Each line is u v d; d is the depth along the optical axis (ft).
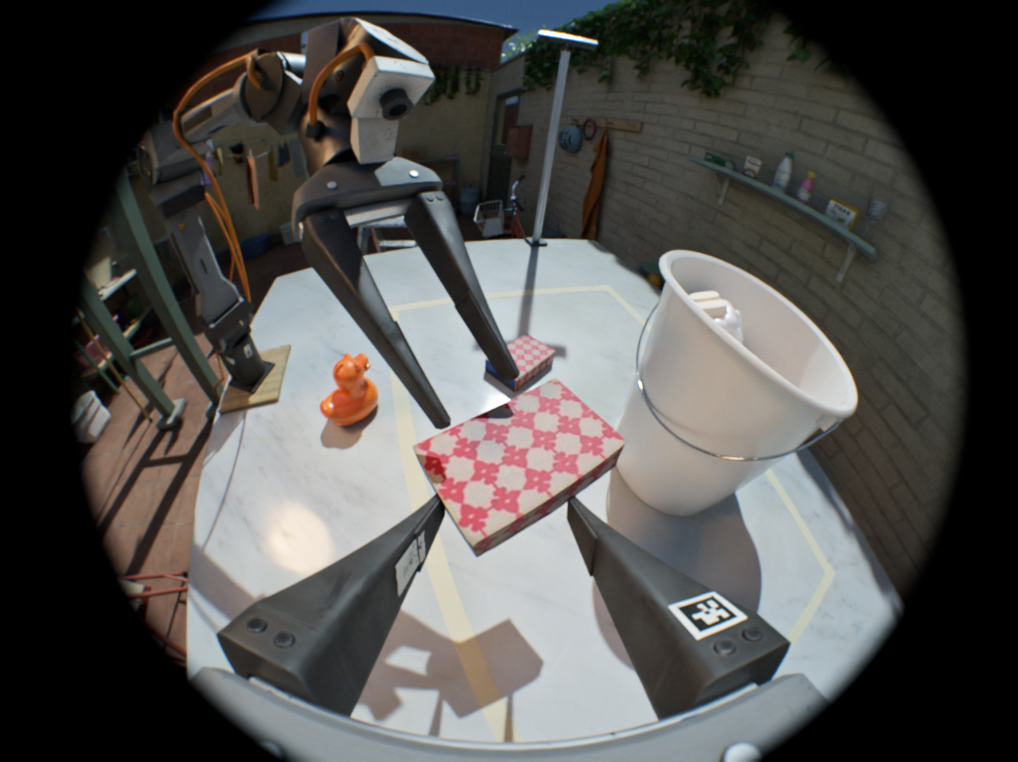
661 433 0.958
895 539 1.150
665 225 4.321
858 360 1.805
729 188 2.920
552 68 5.059
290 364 1.494
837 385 0.668
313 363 1.528
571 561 0.987
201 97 3.856
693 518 1.129
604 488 1.229
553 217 7.701
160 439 3.109
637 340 2.046
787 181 1.901
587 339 1.970
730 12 1.223
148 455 2.754
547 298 2.284
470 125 10.749
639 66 2.973
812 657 0.495
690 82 2.459
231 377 1.298
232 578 0.614
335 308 1.937
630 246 5.295
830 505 1.114
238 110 0.319
